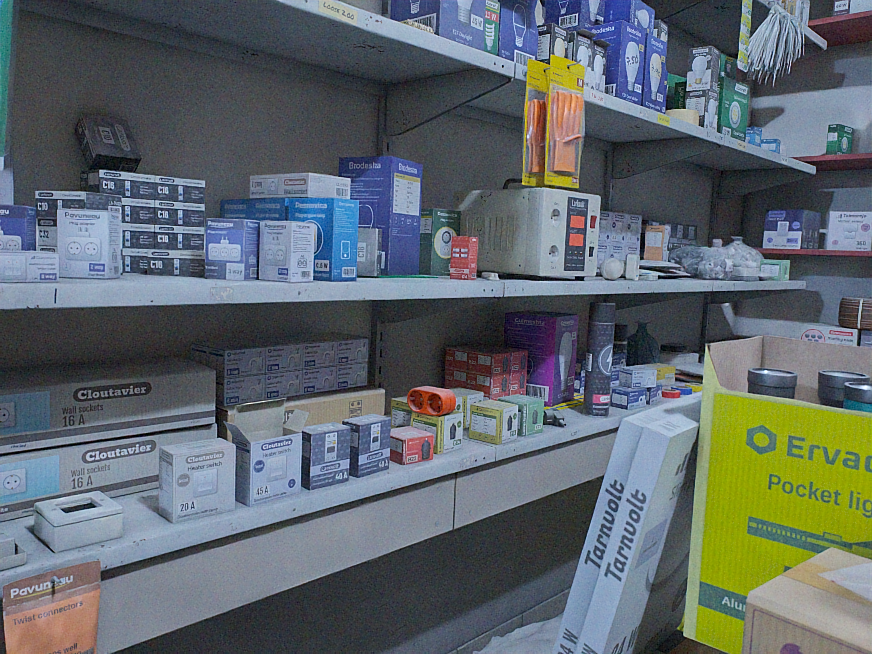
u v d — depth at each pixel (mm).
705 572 810
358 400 1472
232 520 1084
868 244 2801
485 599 2180
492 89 1498
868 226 2798
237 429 1105
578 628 836
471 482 1505
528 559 2322
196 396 1207
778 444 753
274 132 1510
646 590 857
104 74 1258
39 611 877
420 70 1544
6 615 854
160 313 1371
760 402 763
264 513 1123
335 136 1622
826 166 2886
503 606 2249
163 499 1062
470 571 2115
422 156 1819
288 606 1653
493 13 1442
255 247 1144
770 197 3199
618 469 796
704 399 803
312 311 1623
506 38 1512
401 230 1511
